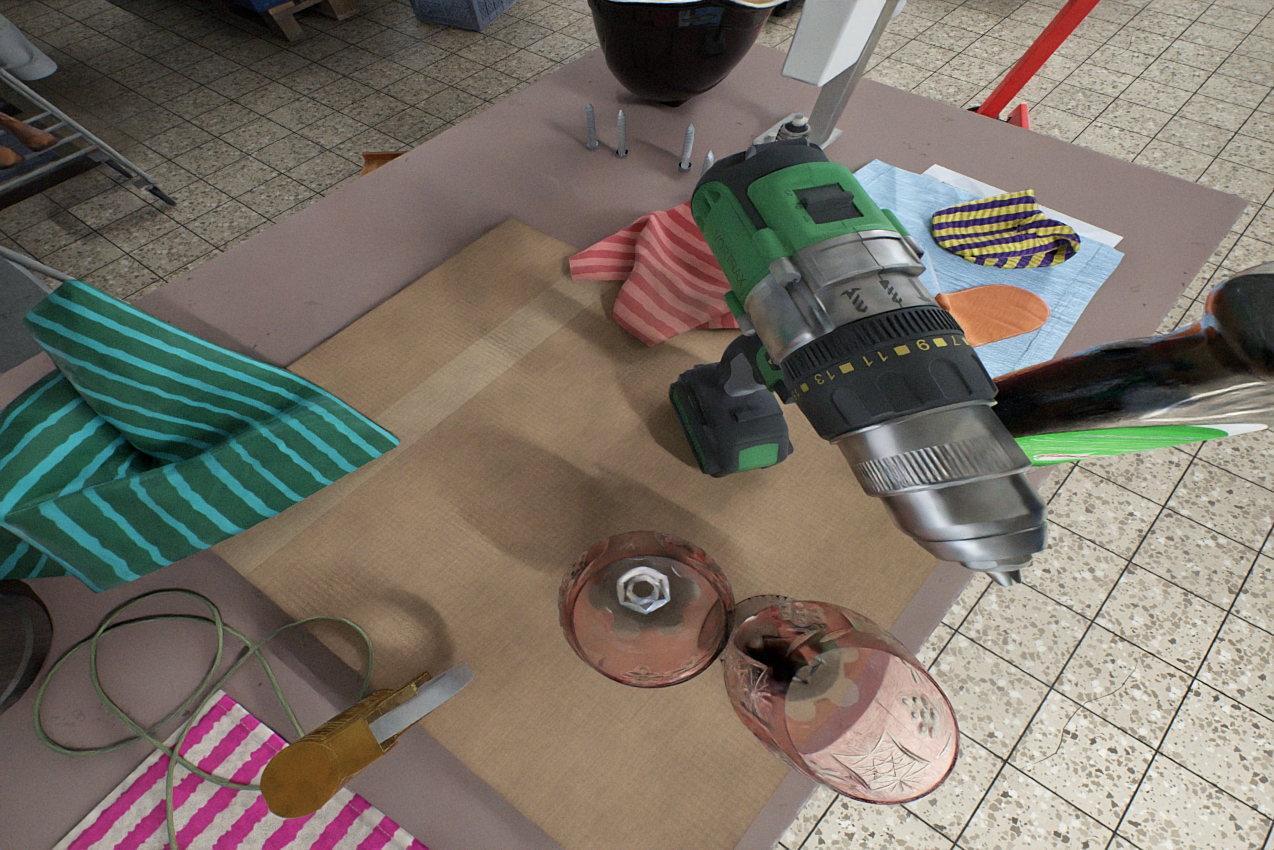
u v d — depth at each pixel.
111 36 2.287
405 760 0.270
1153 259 0.411
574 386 0.366
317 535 0.321
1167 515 1.187
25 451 0.274
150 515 0.276
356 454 0.329
